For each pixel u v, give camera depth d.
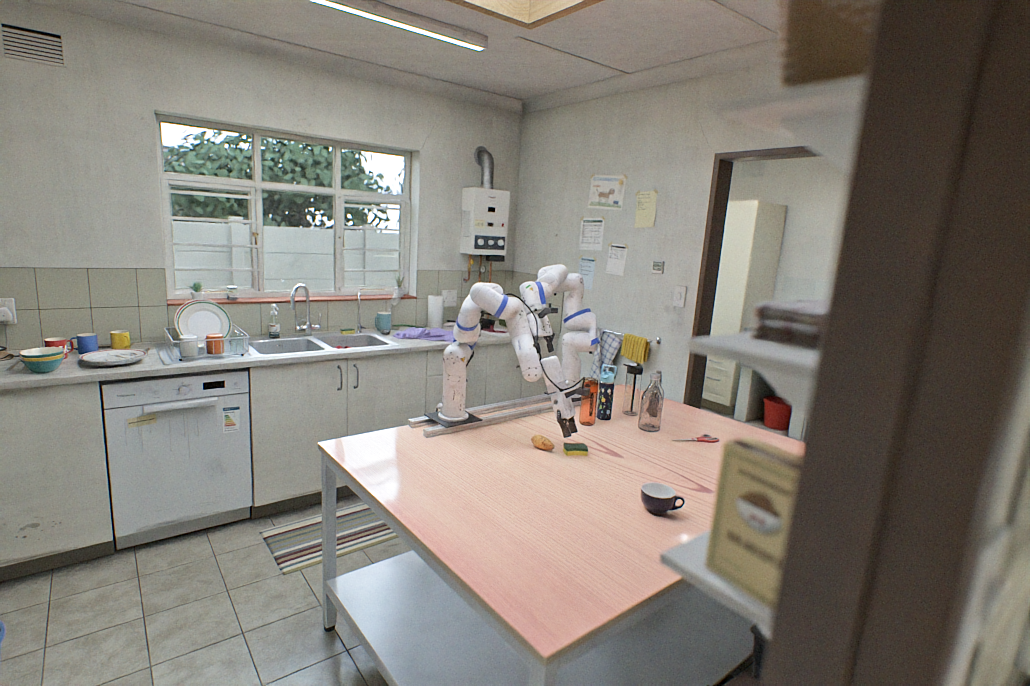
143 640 2.069
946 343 0.424
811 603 0.521
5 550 2.276
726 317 5.134
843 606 0.487
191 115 2.860
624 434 2.319
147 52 2.699
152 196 2.823
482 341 3.529
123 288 2.815
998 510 0.504
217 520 2.834
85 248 2.700
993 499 0.442
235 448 2.760
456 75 3.447
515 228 4.258
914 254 0.426
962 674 0.561
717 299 5.195
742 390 5.055
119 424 2.440
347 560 2.633
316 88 3.197
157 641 2.068
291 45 3.023
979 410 0.411
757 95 0.715
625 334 3.342
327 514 2.065
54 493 2.339
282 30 2.813
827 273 4.889
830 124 0.728
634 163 3.293
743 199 5.466
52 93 2.521
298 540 2.764
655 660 1.815
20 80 2.449
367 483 1.744
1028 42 0.376
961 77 0.396
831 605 0.495
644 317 3.314
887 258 0.441
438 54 3.050
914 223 0.425
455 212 3.911
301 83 3.144
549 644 1.107
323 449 1.996
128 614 2.197
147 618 2.181
